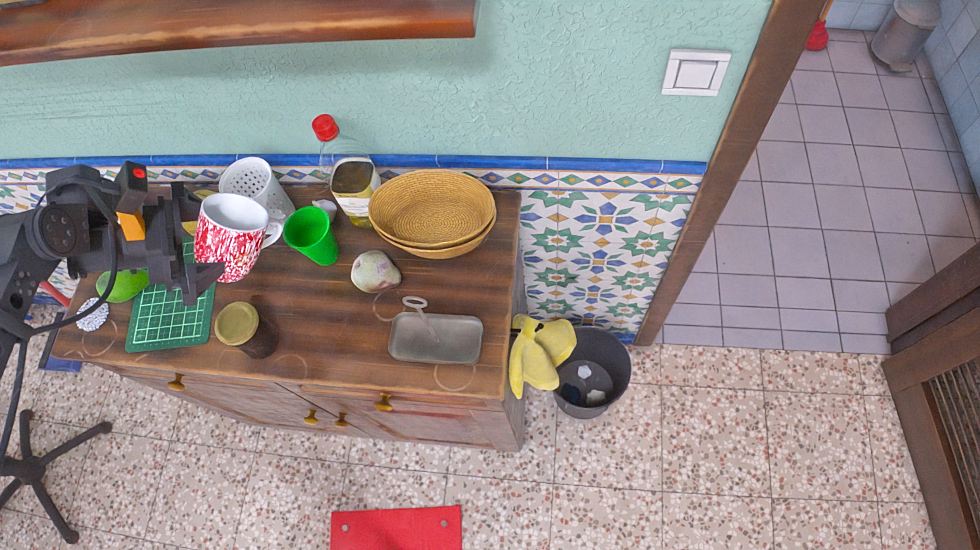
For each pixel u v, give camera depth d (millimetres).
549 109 857
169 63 830
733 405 1700
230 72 841
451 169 1035
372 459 1745
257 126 963
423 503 1672
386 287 954
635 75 773
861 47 2275
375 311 973
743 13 654
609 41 722
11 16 562
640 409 1727
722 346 1785
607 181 1017
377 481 1714
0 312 459
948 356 1372
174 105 925
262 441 1804
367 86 848
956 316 1399
